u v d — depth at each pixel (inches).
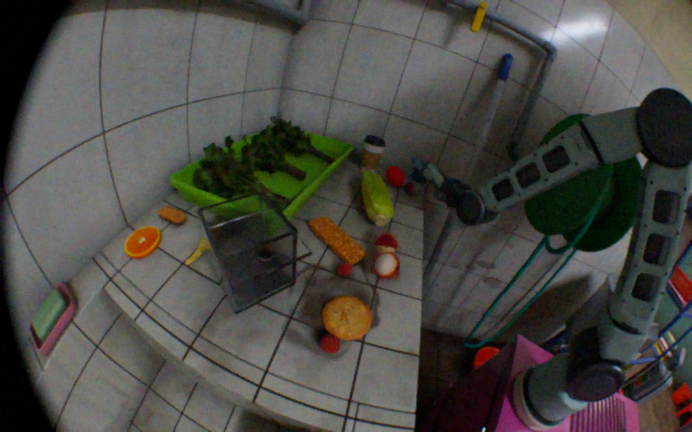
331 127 28.52
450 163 29.40
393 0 18.89
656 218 7.74
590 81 19.63
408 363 10.61
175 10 6.36
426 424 27.90
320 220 16.69
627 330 9.34
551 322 45.41
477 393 22.59
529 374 17.71
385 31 21.24
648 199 7.78
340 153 28.88
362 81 24.93
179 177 13.54
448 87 24.21
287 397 7.48
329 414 7.51
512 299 41.89
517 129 24.09
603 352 10.63
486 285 40.40
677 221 6.34
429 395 36.95
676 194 6.48
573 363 13.09
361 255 15.24
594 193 14.73
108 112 5.55
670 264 6.91
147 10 4.35
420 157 29.50
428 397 36.56
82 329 3.89
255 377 7.60
